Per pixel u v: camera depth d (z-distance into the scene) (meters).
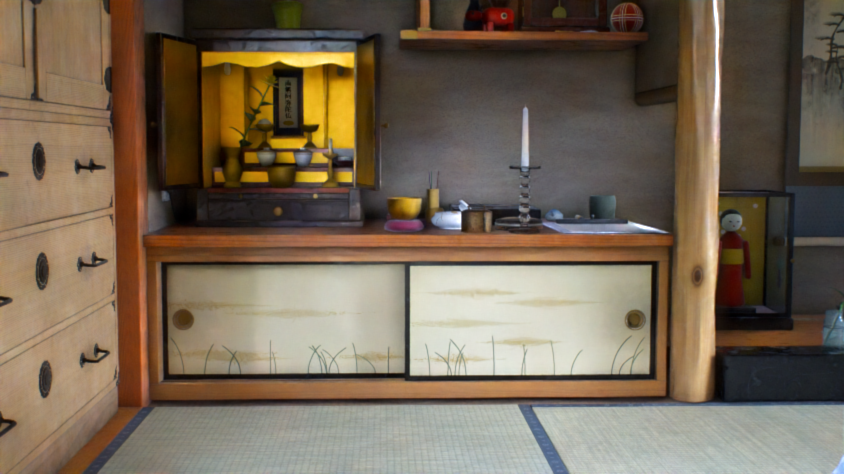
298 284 2.622
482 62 3.088
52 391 1.959
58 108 1.998
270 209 2.765
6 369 1.719
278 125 3.053
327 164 2.986
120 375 2.504
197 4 3.042
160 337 2.600
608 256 2.592
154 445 2.189
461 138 3.105
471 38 2.782
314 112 3.057
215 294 2.616
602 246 2.590
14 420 1.683
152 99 2.629
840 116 3.121
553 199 3.131
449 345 2.616
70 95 2.075
